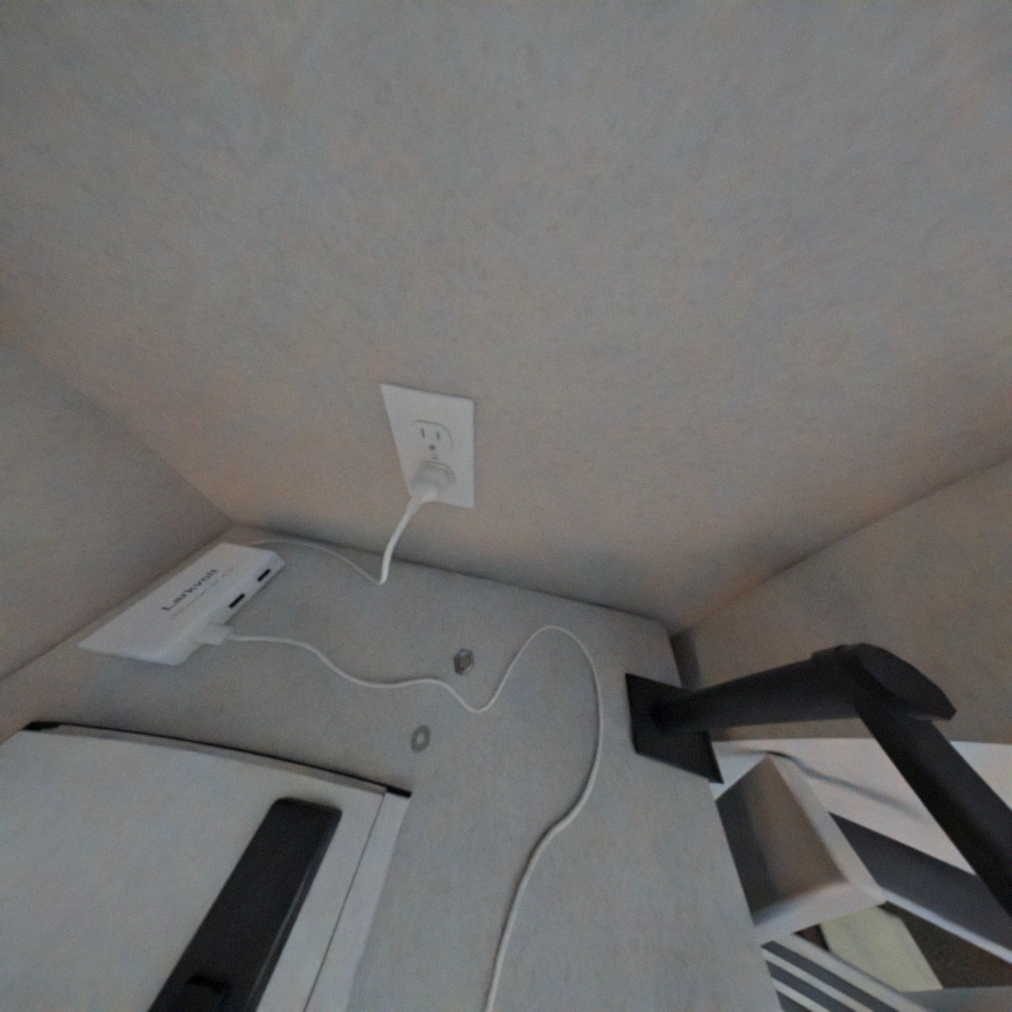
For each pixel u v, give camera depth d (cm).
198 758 20.9
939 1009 38.8
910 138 9.5
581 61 9.4
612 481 20.3
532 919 18.6
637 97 9.5
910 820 27.0
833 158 9.8
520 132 10.4
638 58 9.2
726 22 8.7
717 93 9.3
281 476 28.4
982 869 9.9
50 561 25.8
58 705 24.4
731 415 15.5
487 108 10.2
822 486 17.4
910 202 10.2
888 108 9.2
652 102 9.6
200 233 14.8
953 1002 38.0
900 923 67.9
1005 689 13.9
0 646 25.1
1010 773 15.6
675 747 24.5
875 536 18.3
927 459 15.4
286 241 14.2
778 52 8.9
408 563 35.6
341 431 22.3
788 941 36.5
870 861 21.5
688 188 10.5
